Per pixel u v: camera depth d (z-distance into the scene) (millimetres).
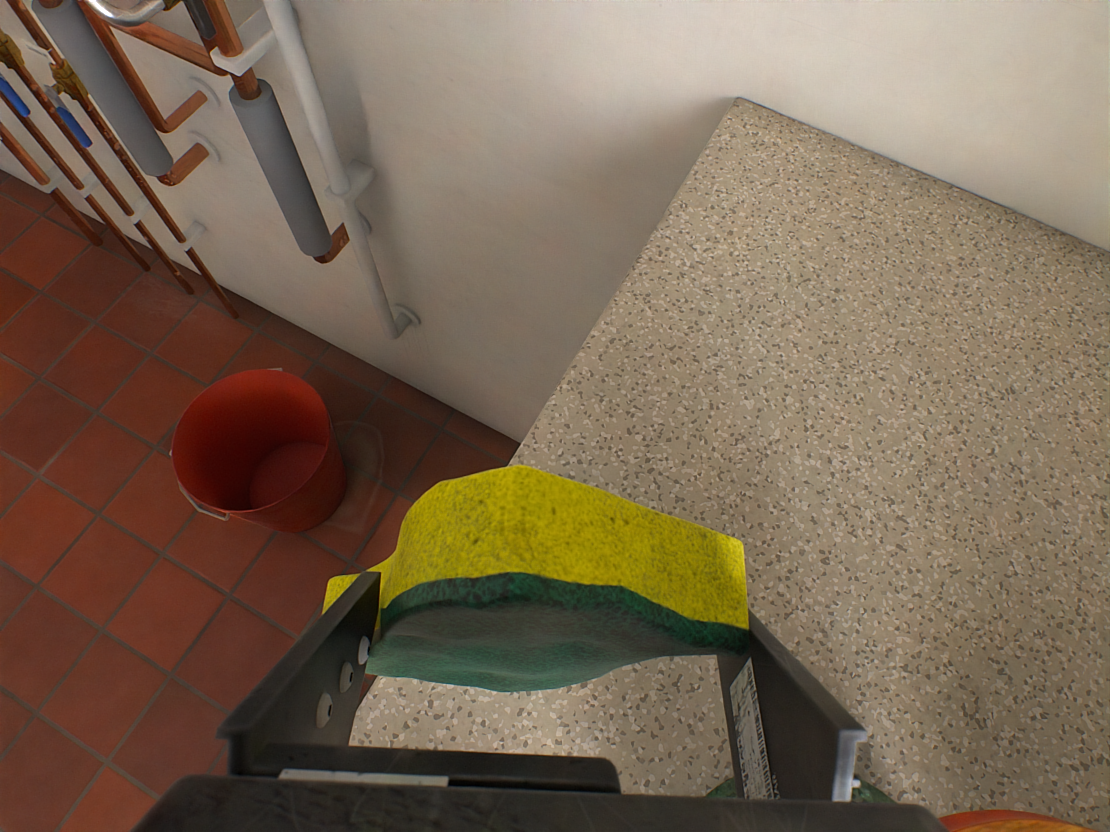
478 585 121
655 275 421
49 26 704
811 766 113
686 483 366
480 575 122
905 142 460
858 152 473
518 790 87
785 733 125
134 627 1164
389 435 1333
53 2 693
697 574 145
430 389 1342
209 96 838
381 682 318
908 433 385
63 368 1358
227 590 1197
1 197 1524
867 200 455
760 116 483
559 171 651
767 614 340
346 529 1252
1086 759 318
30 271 1447
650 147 573
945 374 402
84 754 1081
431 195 790
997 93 406
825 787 108
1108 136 395
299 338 1412
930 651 336
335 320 1287
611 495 140
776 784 127
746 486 367
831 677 329
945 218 452
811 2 416
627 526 138
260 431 1243
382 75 662
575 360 395
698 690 323
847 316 416
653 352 399
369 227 917
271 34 631
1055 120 402
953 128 436
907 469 376
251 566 1216
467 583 122
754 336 407
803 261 432
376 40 627
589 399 384
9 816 1040
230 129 892
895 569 352
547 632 141
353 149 791
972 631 341
